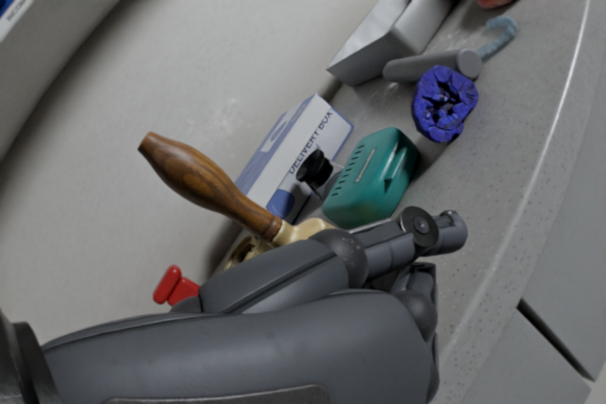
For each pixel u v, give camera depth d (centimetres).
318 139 41.3
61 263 48.1
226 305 6.6
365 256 9.1
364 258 9.0
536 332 19.4
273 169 39.0
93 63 47.4
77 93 47.1
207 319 6.2
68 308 48.8
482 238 17.3
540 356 20.0
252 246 39.3
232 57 55.0
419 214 10.7
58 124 46.5
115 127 49.7
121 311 52.0
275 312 6.7
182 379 5.2
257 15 55.7
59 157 47.0
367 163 26.9
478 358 16.0
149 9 49.5
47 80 43.0
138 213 52.0
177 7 51.1
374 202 24.7
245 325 6.2
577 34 18.3
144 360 5.2
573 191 19.7
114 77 48.9
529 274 16.8
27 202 45.6
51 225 47.2
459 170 22.0
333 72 52.5
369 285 13.6
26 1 27.2
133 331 5.6
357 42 55.1
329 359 6.2
